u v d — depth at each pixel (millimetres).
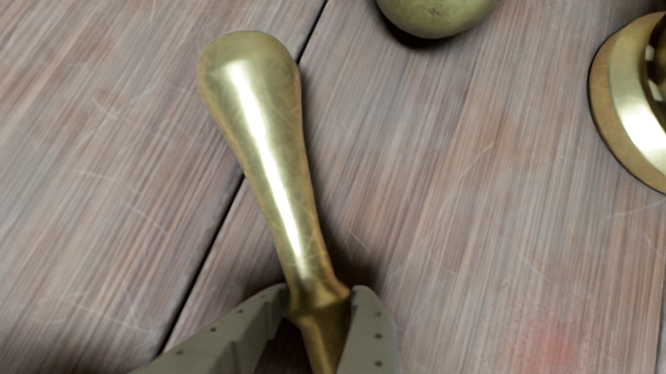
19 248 110
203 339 77
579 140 150
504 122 146
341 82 140
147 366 68
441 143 140
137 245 115
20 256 109
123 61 128
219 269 117
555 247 137
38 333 105
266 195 98
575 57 160
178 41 133
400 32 149
